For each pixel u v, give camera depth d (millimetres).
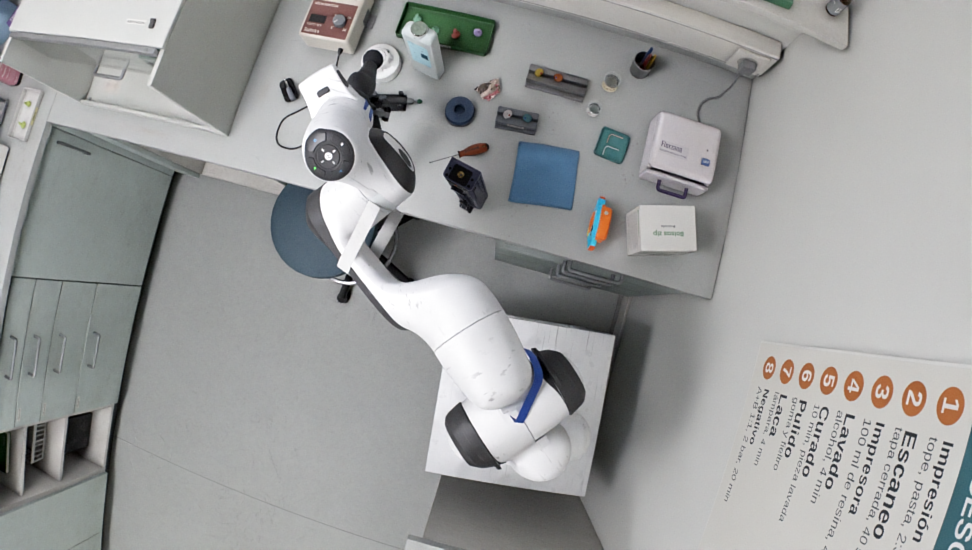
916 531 421
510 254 1692
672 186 1223
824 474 622
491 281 2143
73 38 918
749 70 1114
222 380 2133
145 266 2058
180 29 946
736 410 954
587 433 1032
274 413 2121
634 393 1644
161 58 922
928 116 568
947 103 528
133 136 1283
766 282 976
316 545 2082
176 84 998
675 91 1266
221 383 2132
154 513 2097
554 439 781
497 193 1255
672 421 1262
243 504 2097
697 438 1089
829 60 875
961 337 450
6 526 1352
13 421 1392
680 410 1234
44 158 1344
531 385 711
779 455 750
